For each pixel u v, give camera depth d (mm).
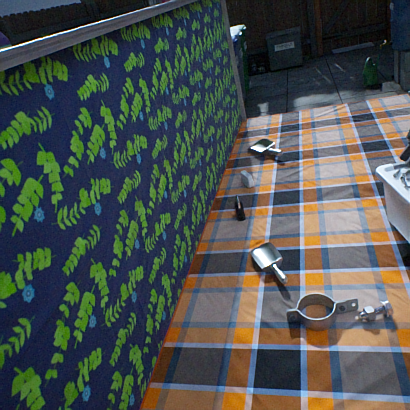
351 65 5540
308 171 1330
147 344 746
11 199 452
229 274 957
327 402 626
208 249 1069
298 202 1172
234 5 6417
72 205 561
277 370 697
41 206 499
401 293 782
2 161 444
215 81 1486
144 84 845
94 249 604
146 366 734
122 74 750
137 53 825
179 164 1013
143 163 803
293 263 937
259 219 1140
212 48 1489
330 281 857
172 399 695
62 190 543
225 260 1009
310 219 1080
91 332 577
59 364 504
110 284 639
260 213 1168
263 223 1117
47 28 5622
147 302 762
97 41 671
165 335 830
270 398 654
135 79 804
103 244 630
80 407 537
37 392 463
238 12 6457
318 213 1097
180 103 1066
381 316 746
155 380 739
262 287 890
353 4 6075
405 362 654
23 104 485
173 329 842
